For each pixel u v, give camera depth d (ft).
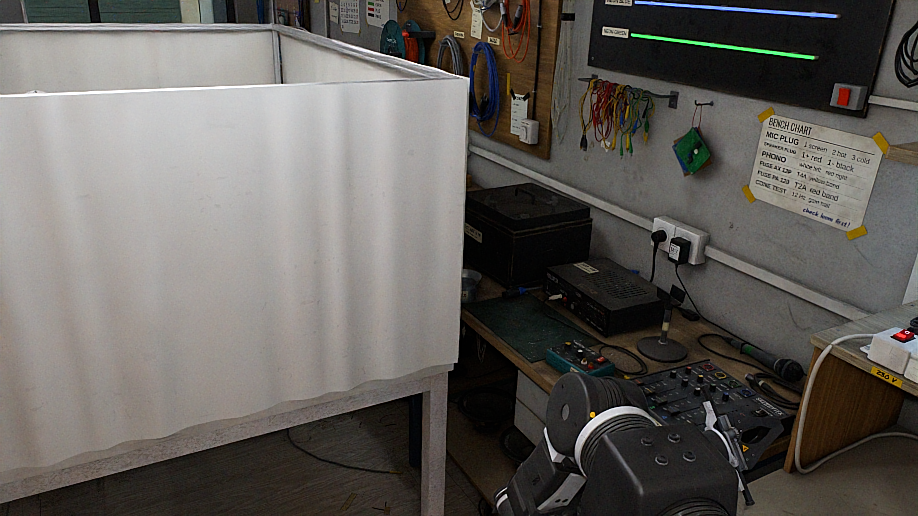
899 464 4.518
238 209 4.422
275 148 4.412
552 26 7.573
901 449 4.666
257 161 4.390
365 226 4.921
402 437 8.829
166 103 4.019
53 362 4.223
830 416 4.392
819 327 5.382
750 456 3.307
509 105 8.555
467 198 7.207
